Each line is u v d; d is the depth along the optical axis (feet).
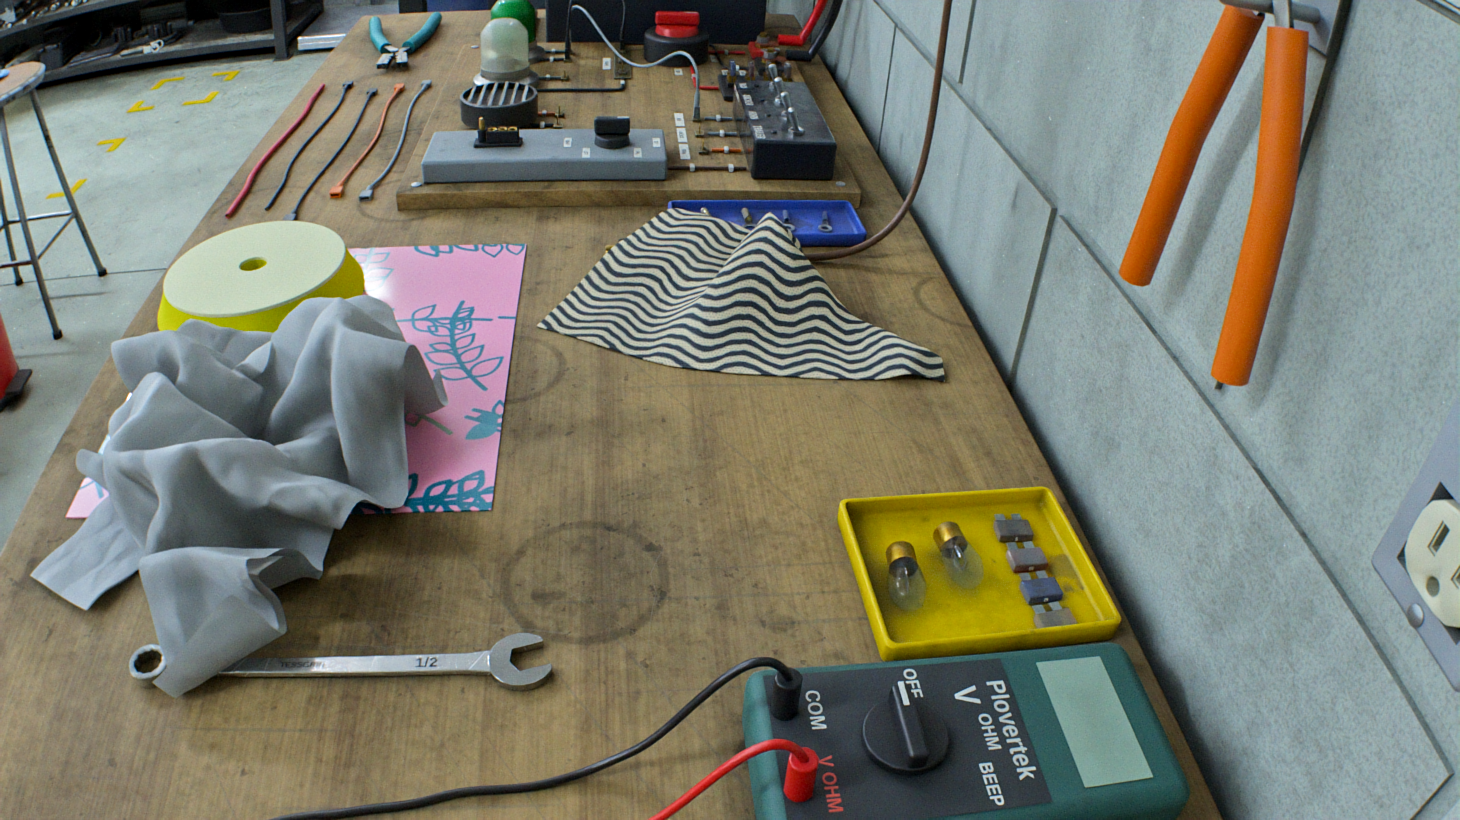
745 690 1.282
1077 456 1.858
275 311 1.896
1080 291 1.821
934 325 2.231
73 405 6.268
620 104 3.052
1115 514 1.712
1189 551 1.472
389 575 1.501
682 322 2.093
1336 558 1.142
